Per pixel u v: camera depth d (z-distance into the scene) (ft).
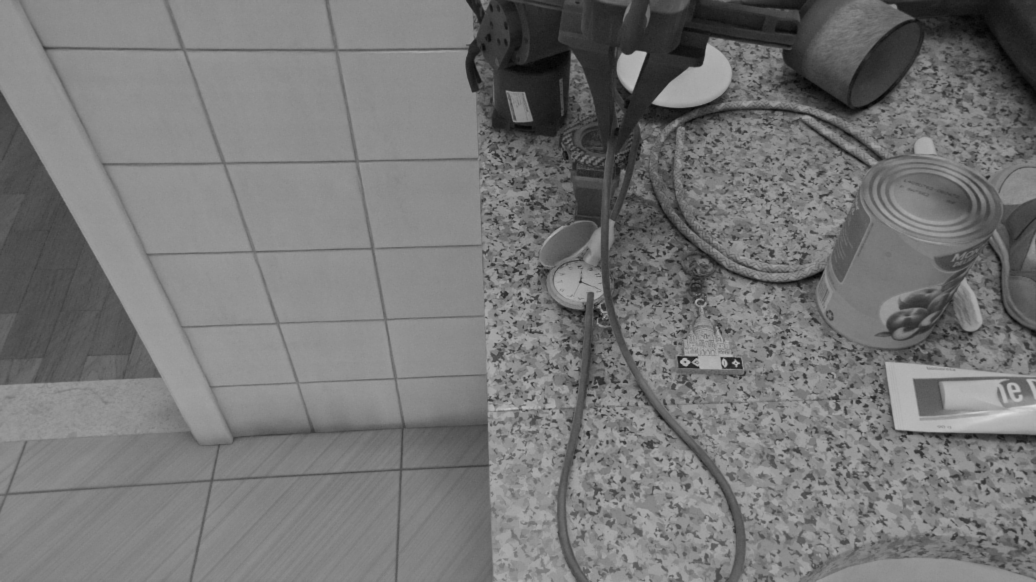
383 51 3.146
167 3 2.983
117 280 3.919
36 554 4.621
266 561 4.590
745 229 2.181
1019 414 1.791
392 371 4.638
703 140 2.388
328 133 3.407
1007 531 1.700
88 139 3.357
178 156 3.461
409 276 4.066
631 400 1.863
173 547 4.638
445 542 4.656
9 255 5.868
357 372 4.625
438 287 4.137
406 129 3.410
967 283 2.079
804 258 2.123
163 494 4.822
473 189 3.669
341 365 4.569
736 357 1.919
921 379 1.890
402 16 3.043
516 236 2.158
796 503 1.723
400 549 4.630
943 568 1.818
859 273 1.846
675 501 1.719
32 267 5.808
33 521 4.730
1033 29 2.391
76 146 3.353
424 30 3.088
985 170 2.317
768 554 1.658
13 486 4.853
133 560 4.597
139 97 3.249
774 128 2.420
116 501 4.797
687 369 1.899
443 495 4.823
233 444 5.010
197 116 3.322
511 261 2.106
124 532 4.690
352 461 4.948
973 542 1.706
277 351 4.446
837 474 1.764
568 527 1.682
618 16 1.335
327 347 4.445
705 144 2.378
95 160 3.412
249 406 4.806
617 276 2.080
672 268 2.098
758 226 2.188
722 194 2.258
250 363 4.509
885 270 1.793
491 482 1.738
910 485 1.753
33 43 3.027
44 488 4.845
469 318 4.331
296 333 4.344
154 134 3.377
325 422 4.975
